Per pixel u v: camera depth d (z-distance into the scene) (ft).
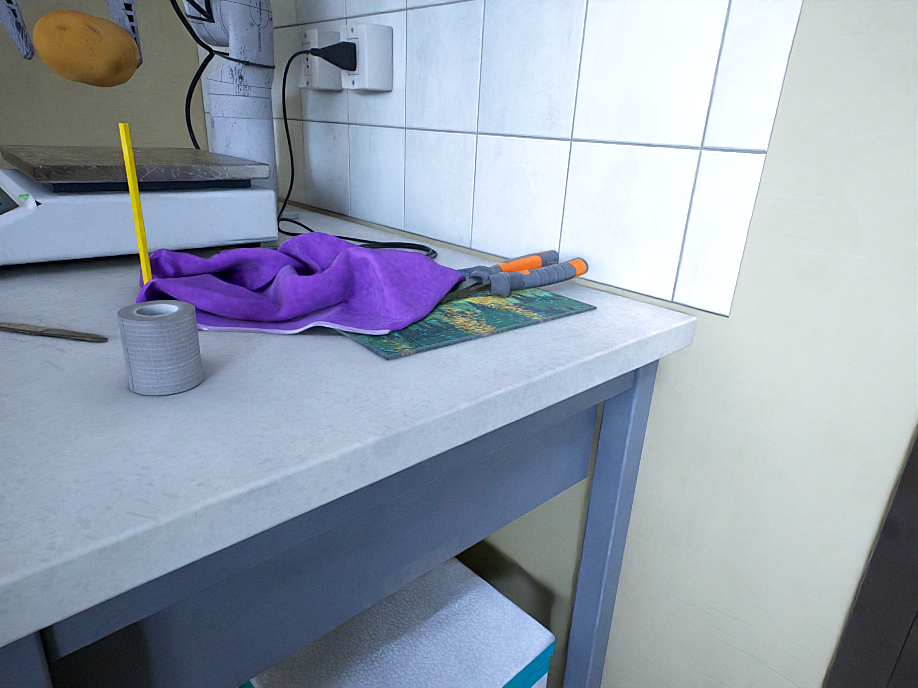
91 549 0.786
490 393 1.272
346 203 3.324
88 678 1.040
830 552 1.788
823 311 1.661
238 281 1.883
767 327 1.780
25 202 1.911
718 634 2.134
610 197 2.077
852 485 1.703
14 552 0.769
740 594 2.036
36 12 3.697
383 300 1.643
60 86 3.875
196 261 1.769
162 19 4.141
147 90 4.202
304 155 3.547
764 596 1.973
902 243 1.501
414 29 2.627
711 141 1.786
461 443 1.248
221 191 2.246
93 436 1.038
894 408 1.588
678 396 2.046
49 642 0.869
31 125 3.835
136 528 0.822
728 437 1.944
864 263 1.567
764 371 1.814
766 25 1.620
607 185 2.076
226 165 2.219
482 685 2.126
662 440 2.130
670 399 2.071
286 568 1.268
